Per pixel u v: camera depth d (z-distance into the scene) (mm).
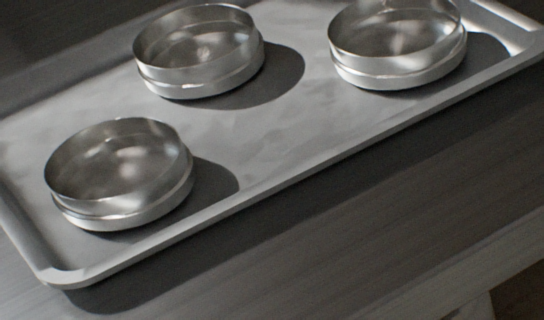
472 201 444
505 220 432
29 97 569
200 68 520
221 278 441
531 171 450
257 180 480
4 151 539
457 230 433
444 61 498
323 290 424
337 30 530
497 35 519
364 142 465
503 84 498
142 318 433
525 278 899
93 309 443
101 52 578
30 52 611
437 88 503
